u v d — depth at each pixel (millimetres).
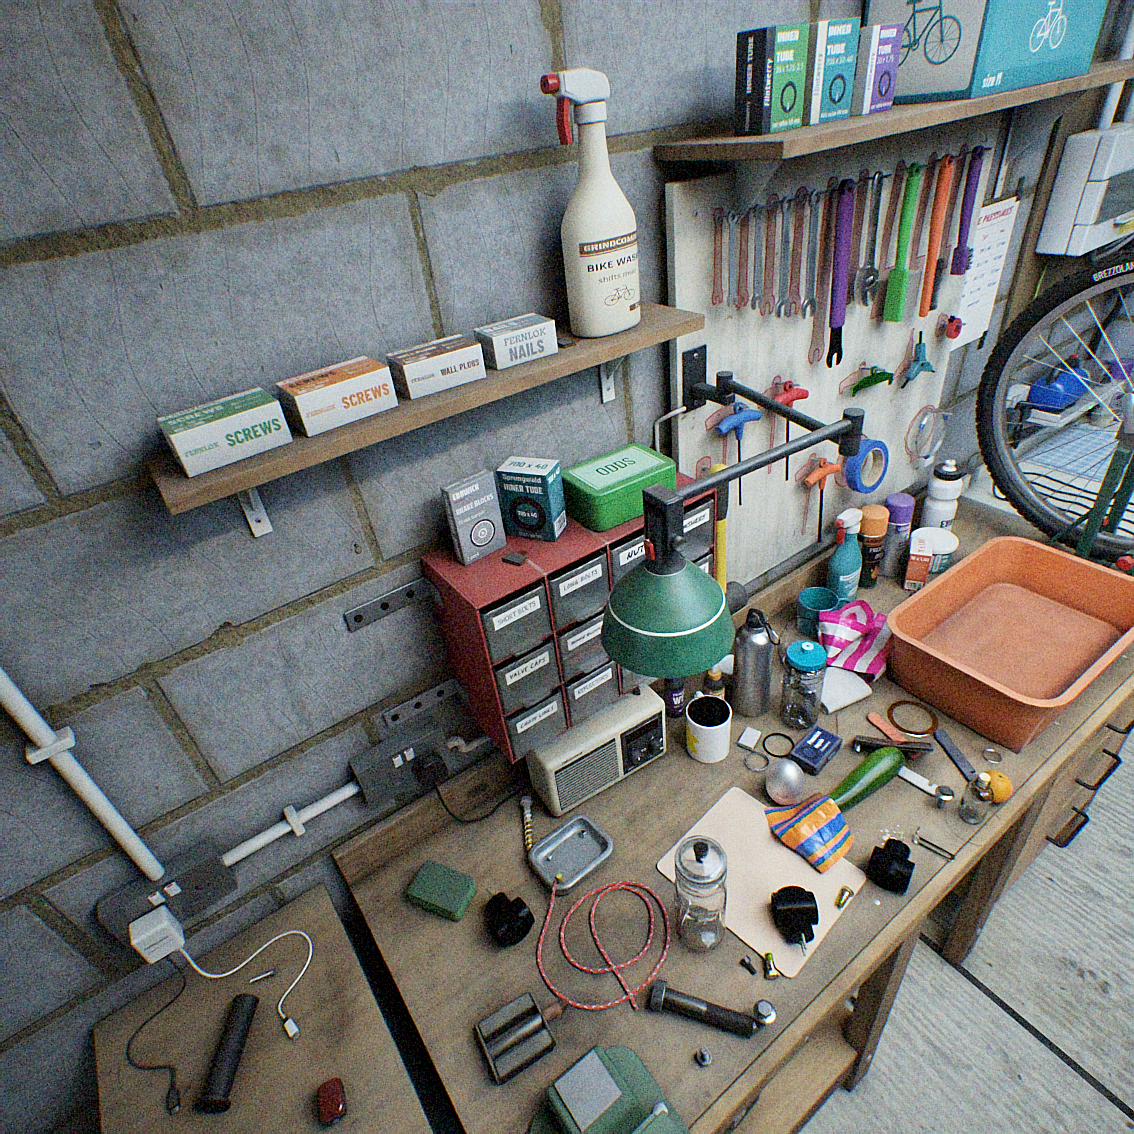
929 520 1691
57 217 598
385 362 821
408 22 687
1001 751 1211
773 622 1563
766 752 1269
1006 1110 1508
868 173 1109
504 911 1027
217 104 628
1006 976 1718
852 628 1408
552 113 810
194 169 638
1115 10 1383
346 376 715
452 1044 929
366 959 1281
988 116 1228
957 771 1188
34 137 570
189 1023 962
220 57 615
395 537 933
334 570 900
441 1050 925
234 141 646
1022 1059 1578
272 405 675
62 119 575
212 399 729
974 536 1745
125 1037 957
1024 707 1133
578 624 1113
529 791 1258
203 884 945
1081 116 1454
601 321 861
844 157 1063
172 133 618
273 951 1032
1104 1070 1548
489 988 983
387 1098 861
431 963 1021
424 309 821
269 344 739
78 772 792
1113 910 1818
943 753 1222
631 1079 861
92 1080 1026
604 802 1220
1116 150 1407
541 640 1003
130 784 860
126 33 575
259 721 930
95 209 610
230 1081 876
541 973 988
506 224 835
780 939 989
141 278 649
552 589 1032
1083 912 1822
